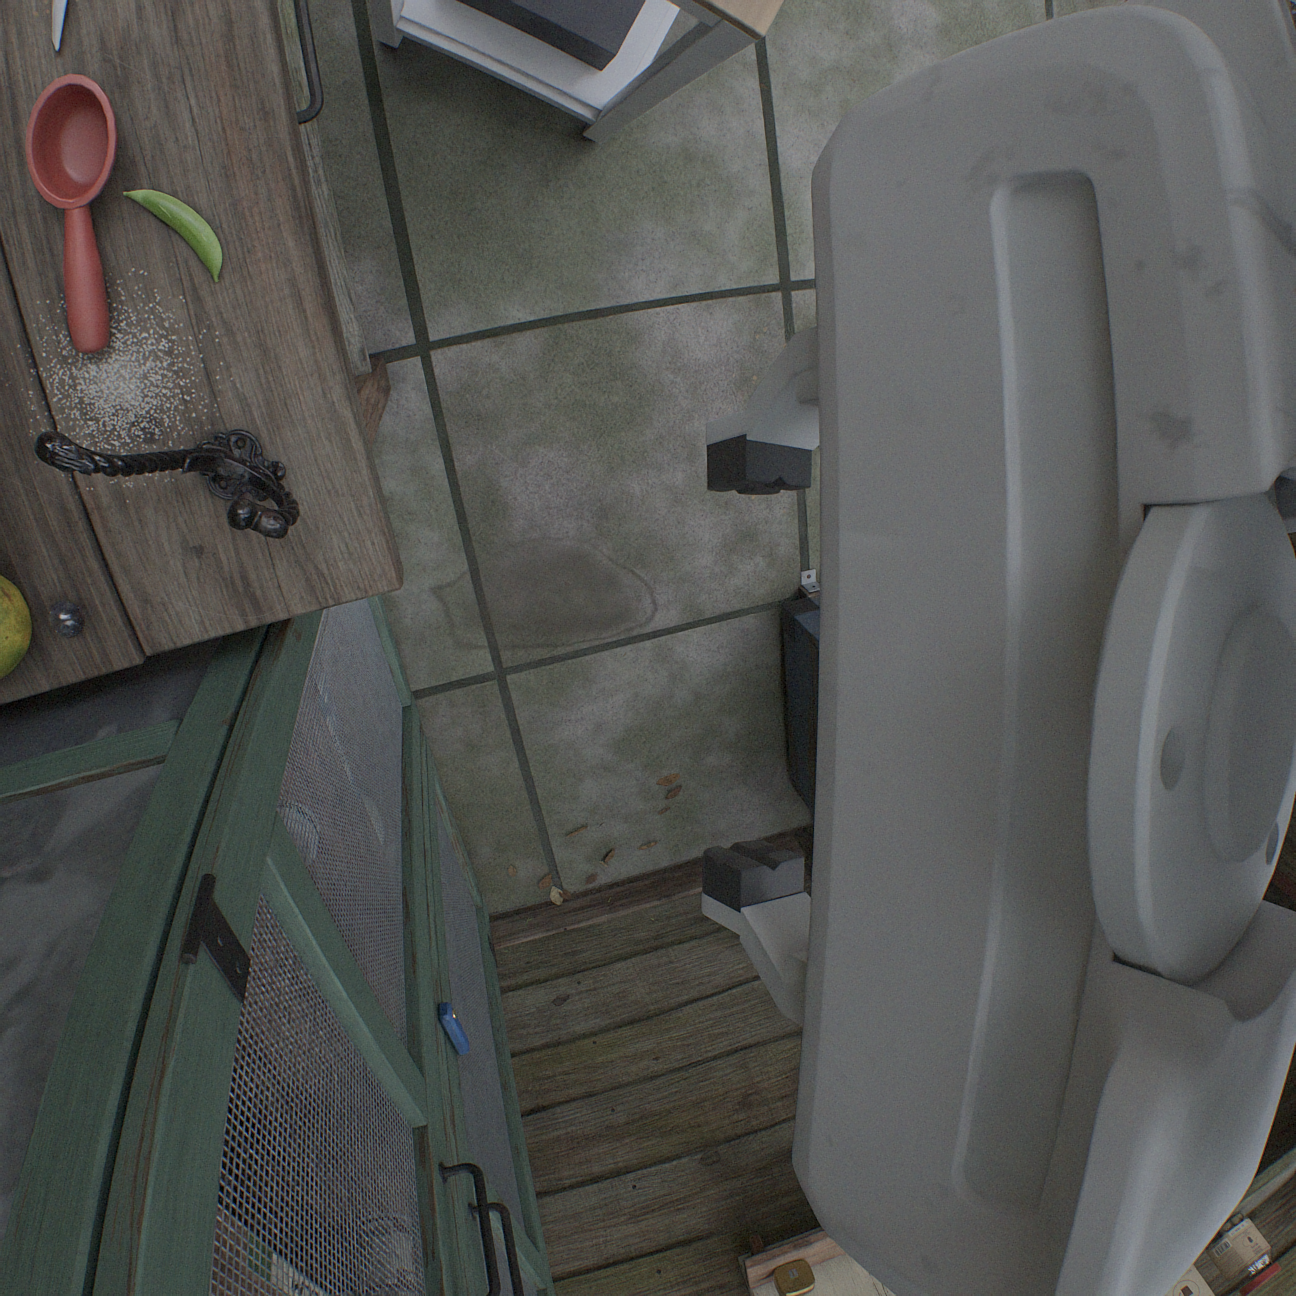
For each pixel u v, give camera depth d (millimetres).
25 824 456
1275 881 1479
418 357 1252
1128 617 72
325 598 536
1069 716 91
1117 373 80
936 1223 102
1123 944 77
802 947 157
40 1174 228
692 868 1931
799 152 1244
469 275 1212
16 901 386
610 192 1206
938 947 106
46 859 420
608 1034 1553
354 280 1165
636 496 1468
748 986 1614
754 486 171
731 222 1277
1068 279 86
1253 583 81
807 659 1528
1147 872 69
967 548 101
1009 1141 96
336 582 533
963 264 97
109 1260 203
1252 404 67
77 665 502
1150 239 74
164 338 428
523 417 1346
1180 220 70
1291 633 91
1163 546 72
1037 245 90
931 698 107
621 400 1378
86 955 347
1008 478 95
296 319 448
